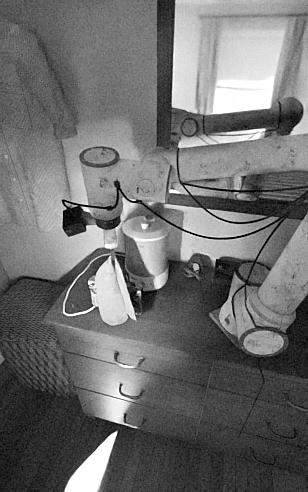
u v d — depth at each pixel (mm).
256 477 1183
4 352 1290
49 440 1286
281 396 815
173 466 1210
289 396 805
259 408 884
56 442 1280
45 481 1157
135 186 499
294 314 599
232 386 848
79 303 940
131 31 756
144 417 1145
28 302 1279
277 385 788
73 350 964
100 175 493
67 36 801
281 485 1161
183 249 1146
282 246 1024
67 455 1237
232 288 776
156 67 791
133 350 868
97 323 866
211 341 816
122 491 1135
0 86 828
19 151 929
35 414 1383
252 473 1195
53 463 1211
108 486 1147
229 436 1053
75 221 580
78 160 1026
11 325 1161
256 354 649
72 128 846
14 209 1124
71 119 847
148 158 540
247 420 948
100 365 978
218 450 1154
